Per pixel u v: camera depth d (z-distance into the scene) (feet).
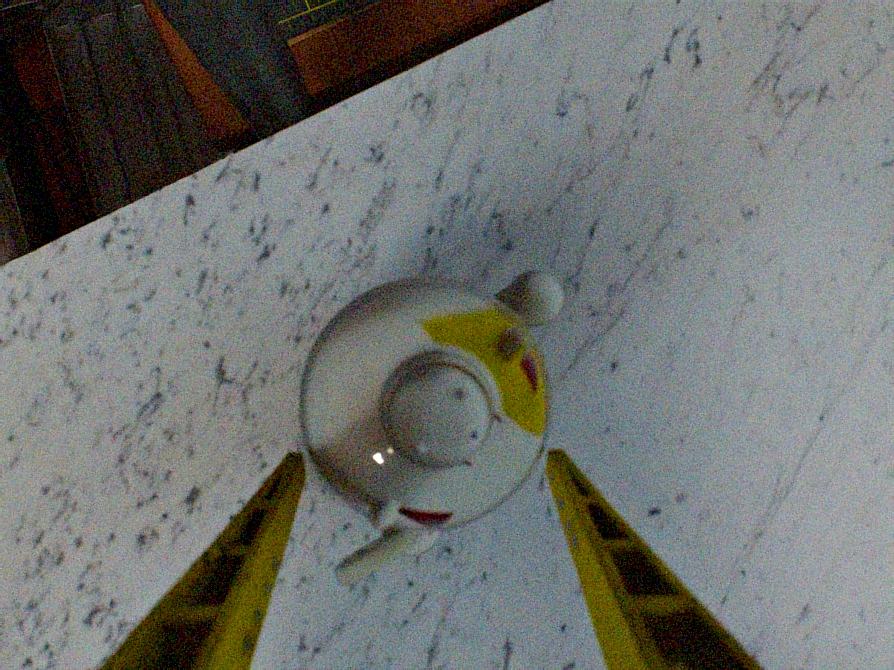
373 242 0.677
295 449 0.669
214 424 0.666
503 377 0.391
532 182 0.685
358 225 0.676
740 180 0.693
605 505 0.392
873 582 0.689
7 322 0.660
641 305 0.686
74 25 2.825
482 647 0.671
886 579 0.689
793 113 0.697
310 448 0.416
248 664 0.319
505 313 0.429
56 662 0.654
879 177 0.700
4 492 0.656
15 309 0.661
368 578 0.668
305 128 0.677
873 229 0.698
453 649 0.670
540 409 0.405
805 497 0.688
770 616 0.684
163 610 0.297
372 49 1.527
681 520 0.682
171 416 0.664
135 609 0.658
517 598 0.674
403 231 0.678
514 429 0.391
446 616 0.670
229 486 0.665
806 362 0.692
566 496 0.411
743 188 0.693
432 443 0.323
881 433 0.693
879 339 0.695
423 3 1.534
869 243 0.697
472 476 0.388
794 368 0.691
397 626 0.668
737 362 0.689
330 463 0.395
